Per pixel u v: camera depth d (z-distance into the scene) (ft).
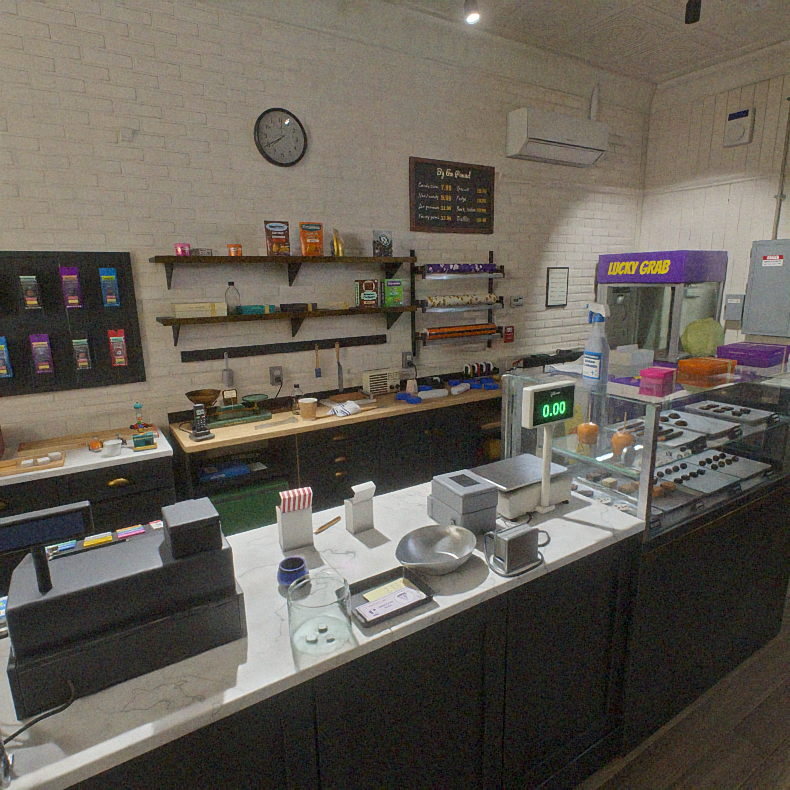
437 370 12.342
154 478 7.891
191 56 8.489
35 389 8.081
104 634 3.201
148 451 7.777
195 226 8.978
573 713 5.480
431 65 10.850
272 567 4.574
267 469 9.159
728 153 13.202
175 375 9.250
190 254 8.541
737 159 13.046
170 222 8.759
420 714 4.236
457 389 11.084
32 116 7.556
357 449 9.769
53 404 8.337
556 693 5.241
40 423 8.269
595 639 5.451
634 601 5.562
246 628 3.671
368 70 10.131
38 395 8.203
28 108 7.515
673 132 14.288
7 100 7.387
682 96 13.872
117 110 8.088
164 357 9.087
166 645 3.383
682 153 14.161
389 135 10.615
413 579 4.275
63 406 8.410
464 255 12.194
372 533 5.150
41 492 7.131
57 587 3.135
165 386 9.183
